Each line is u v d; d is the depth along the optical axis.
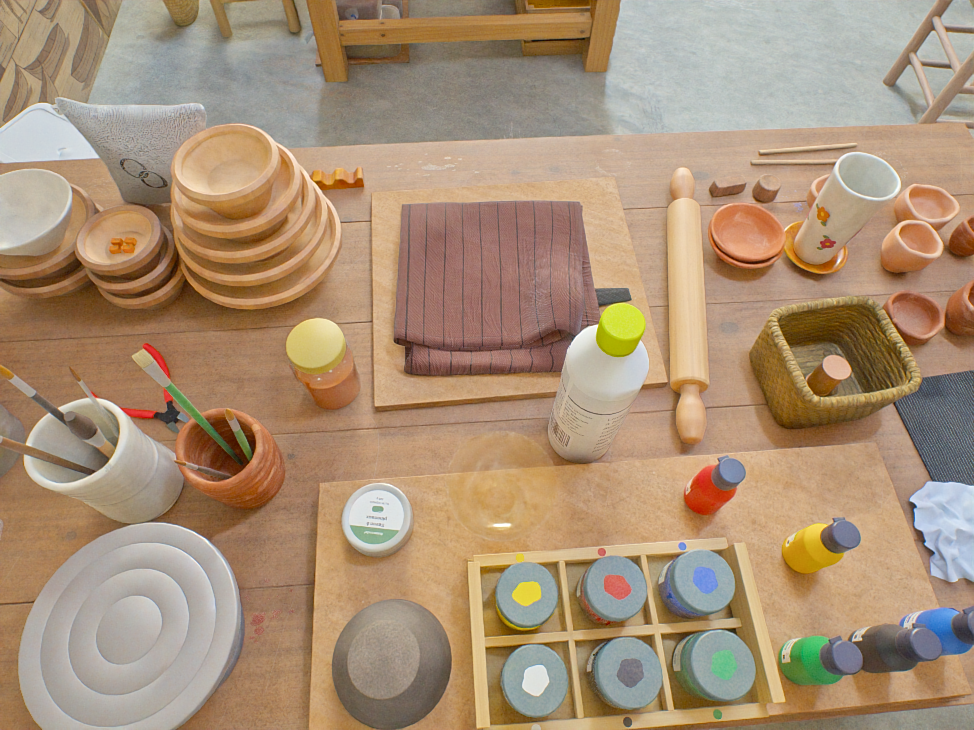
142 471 0.663
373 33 2.085
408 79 2.235
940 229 0.956
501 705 0.603
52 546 0.720
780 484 0.717
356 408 0.806
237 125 0.756
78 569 0.603
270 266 0.814
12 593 0.695
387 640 0.573
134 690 0.555
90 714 0.545
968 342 0.861
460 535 0.687
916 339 0.822
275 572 0.709
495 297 0.854
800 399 0.729
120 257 0.797
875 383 0.793
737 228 0.929
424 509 0.700
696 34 2.374
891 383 0.766
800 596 0.660
